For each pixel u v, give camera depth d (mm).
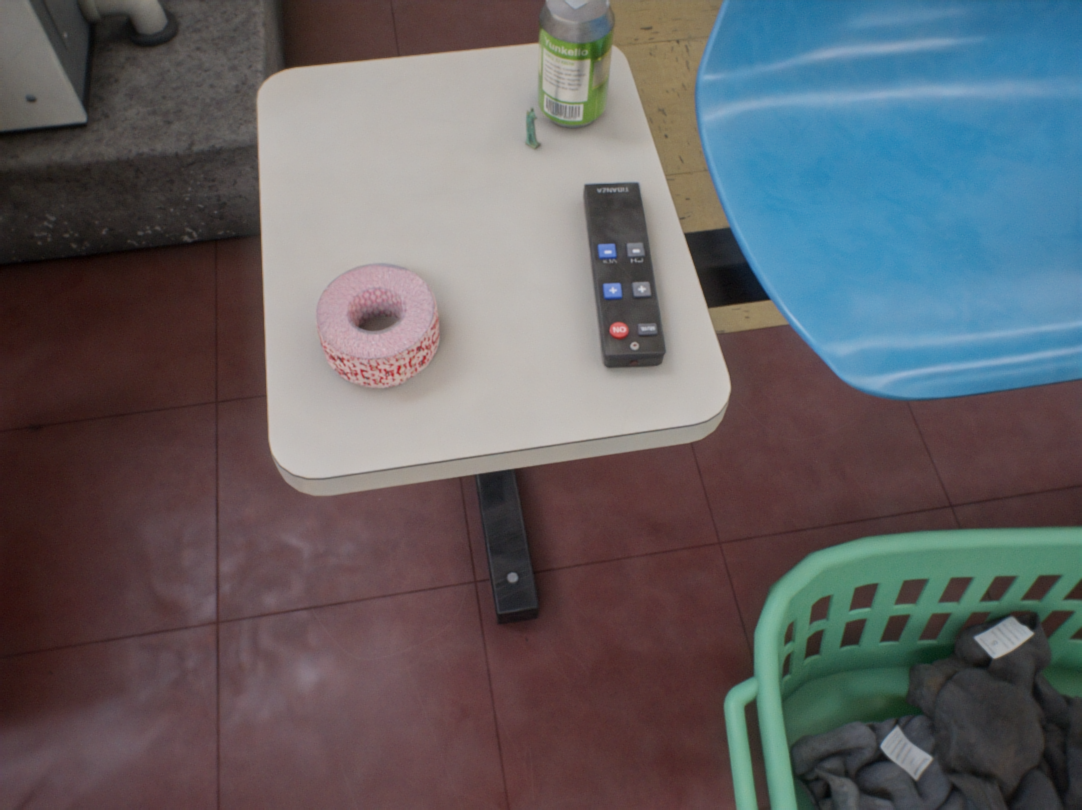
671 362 796
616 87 961
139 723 1080
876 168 938
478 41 1669
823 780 1026
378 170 898
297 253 846
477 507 1222
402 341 752
